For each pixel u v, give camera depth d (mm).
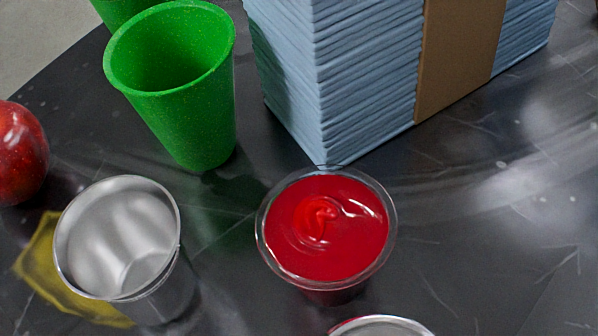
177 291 307
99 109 443
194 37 366
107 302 287
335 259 280
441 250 348
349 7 283
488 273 336
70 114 444
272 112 425
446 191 373
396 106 376
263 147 406
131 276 348
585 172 371
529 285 328
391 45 325
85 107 446
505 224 354
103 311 340
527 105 410
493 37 381
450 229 356
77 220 300
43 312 341
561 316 313
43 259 365
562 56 438
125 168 406
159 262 353
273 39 338
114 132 427
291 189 305
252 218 373
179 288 308
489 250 345
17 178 353
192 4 347
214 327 330
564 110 405
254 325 329
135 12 378
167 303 305
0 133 347
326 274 276
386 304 331
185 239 367
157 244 352
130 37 345
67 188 399
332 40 290
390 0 294
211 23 350
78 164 412
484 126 402
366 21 295
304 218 289
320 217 284
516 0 367
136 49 352
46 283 354
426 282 336
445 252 347
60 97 457
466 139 396
